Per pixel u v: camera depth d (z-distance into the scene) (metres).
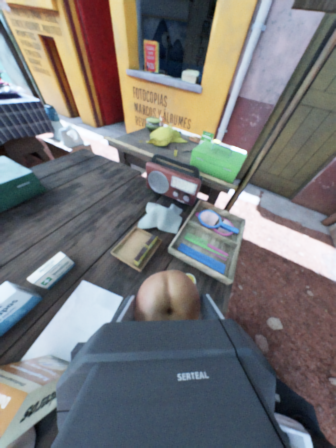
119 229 0.492
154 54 1.968
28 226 0.452
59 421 0.068
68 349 0.286
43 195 0.546
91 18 2.028
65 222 0.480
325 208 1.875
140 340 0.077
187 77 1.859
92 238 0.455
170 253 0.454
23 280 0.353
